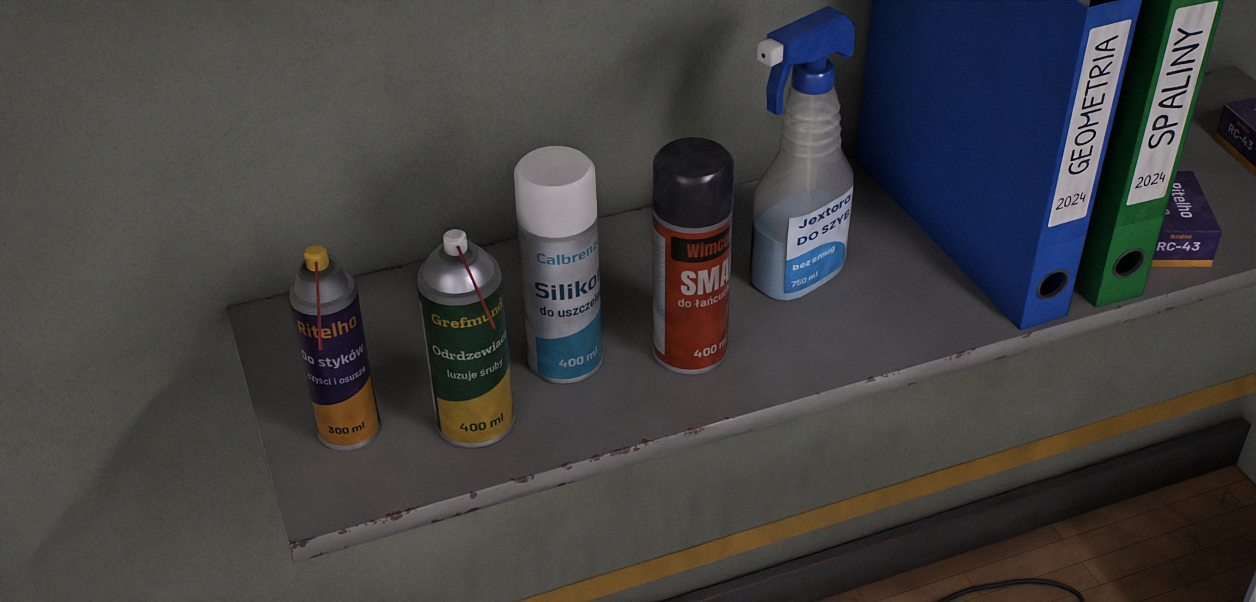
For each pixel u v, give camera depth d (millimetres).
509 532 1646
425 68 1244
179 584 1508
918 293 1316
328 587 1593
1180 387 1962
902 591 1926
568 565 1720
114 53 1135
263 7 1157
